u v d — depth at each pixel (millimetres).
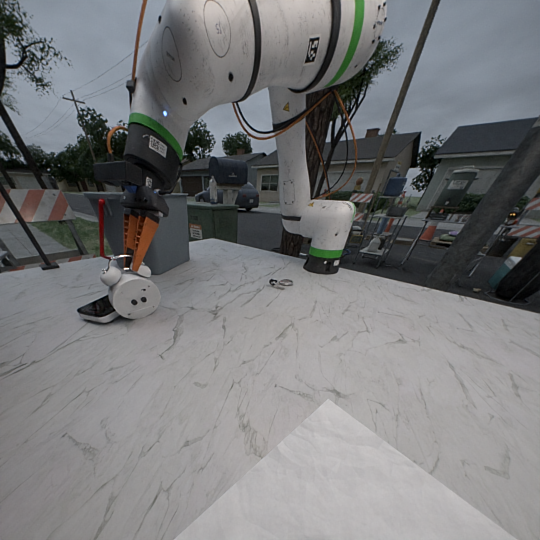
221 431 283
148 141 352
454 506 219
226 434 280
